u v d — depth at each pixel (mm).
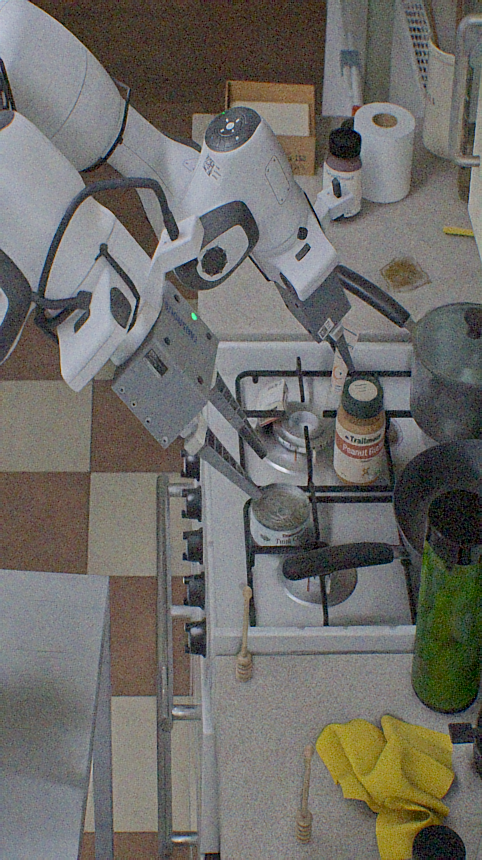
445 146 2998
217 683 2079
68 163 1423
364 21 4133
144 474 3891
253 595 2230
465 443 2355
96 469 3897
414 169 2981
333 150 2794
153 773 3253
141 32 5481
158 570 2478
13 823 2017
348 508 2386
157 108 5121
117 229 1433
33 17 1814
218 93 5203
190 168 2055
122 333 1384
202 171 1998
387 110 2909
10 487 3840
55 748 2105
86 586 2317
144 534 3744
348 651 2159
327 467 2444
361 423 2375
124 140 2029
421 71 3724
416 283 2723
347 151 2785
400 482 2293
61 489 3842
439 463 2348
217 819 2289
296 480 2426
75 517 3775
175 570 3665
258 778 1972
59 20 5525
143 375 1443
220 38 5470
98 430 3999
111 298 1394
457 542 1936
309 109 3059
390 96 3966
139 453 3944
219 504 2382
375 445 2385
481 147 1762
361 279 2522
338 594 2256
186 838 2393
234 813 1933
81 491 3840
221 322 2625
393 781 1913
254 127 1984
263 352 2583
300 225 2054
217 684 2078
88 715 2147
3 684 2179
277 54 5404
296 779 1973
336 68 3911
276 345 2582
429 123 3007
